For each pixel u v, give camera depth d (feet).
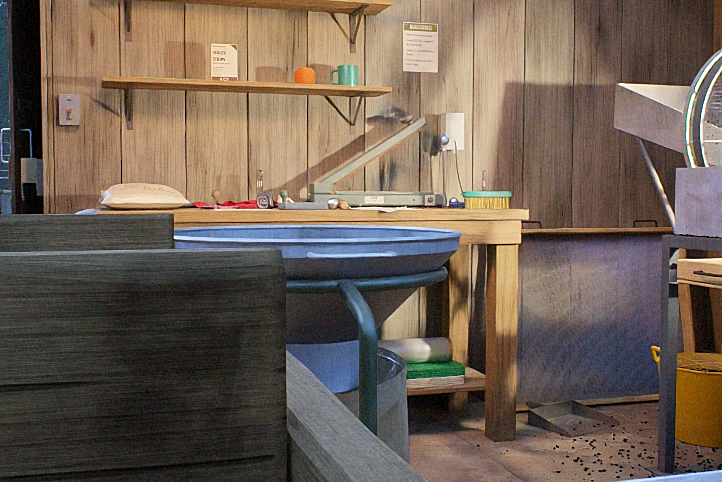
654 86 10.925
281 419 0.627
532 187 12.521
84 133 10.689
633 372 12.693
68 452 0.580
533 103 12.454
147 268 0.598
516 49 12.331
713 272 8.602
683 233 9.034
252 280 0.610
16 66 11.888
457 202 11.142
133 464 0.592
